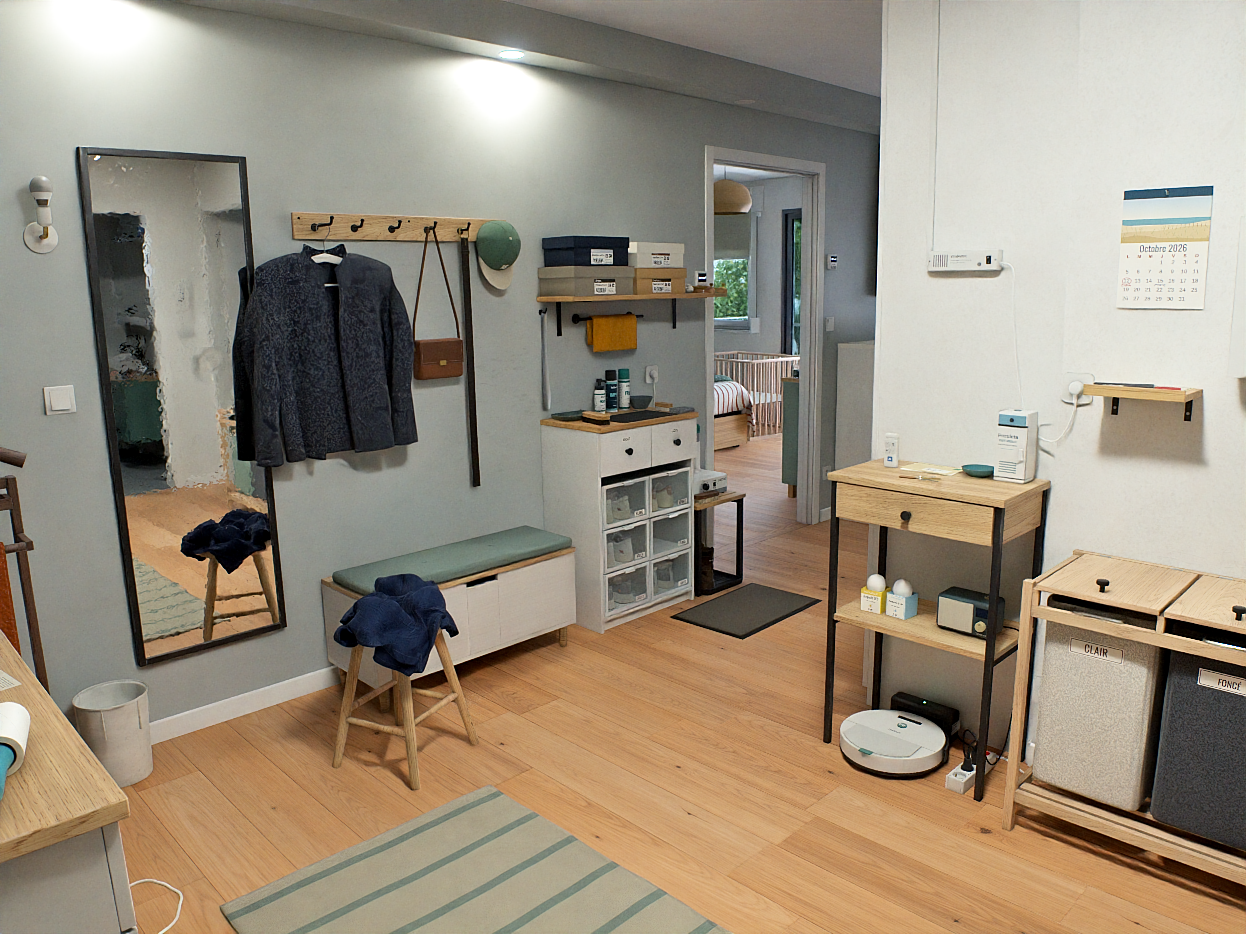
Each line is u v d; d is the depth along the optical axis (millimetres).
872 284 5666
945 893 2135
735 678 3373
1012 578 2697
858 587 4354
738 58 4256
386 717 3103
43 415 2587
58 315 2582
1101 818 2221
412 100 3297
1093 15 2275
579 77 3829
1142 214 2266
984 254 2580
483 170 3554
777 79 4502
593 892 2165
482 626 3357
